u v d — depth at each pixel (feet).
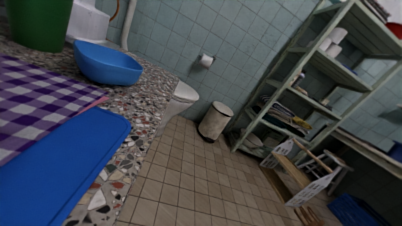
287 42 4.009
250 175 3.914
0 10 0.814
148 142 0.545
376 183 4.682
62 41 0.784
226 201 2.765
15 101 0.410
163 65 4.133
